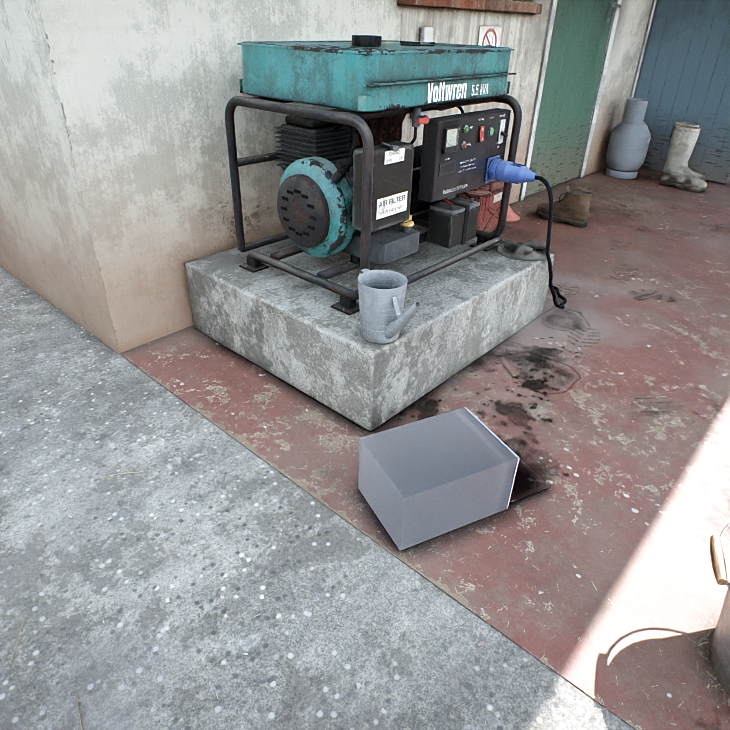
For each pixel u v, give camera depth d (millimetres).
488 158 1655
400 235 1551
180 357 1715
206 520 1172
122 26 1382
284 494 1242
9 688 866
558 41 2977
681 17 3658
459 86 1452
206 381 1607
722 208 3317
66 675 887
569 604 1020
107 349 1749
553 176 3549
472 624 985
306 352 1479
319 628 971
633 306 2112
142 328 1752
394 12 2034
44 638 938
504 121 1645
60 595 1010
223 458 1337
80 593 1015
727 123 3699
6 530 1132
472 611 1004
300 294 1565
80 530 1139
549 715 856
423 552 1113
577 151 3680
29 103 1474
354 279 1663
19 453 1330
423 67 1323
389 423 1464
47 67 1323
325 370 1452
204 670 902
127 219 1583
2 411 1466
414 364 1458
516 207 3191
